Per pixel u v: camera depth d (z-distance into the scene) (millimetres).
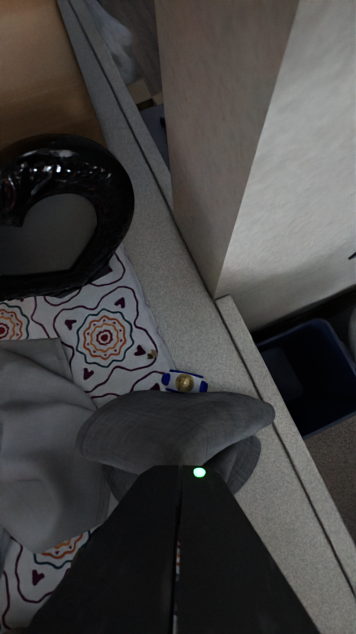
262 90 87
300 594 230
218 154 137
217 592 66
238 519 86
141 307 288
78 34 381
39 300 292
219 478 103
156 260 301
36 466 224
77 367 275
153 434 147
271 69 80
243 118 103
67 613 62
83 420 251
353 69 87
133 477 224
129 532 82
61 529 224
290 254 255
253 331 957
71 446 253
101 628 59
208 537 80
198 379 233
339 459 1090
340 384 885
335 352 844
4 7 145
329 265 389
